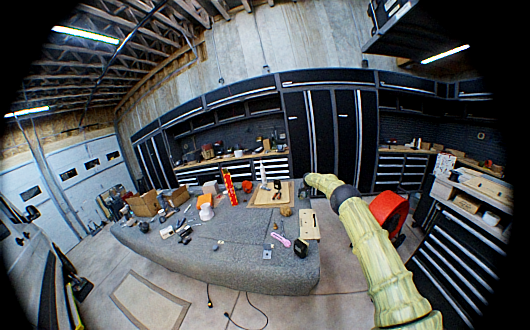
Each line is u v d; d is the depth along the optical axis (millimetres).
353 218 303
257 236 839
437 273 383
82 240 2309
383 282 152
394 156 1615
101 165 3145
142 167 3327
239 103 2250
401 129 1672
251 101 2186
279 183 1295
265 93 1813
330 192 458
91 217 2748
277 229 869
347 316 726
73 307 470
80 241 2245
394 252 181
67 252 1755
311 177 704
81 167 2420
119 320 755
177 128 2797
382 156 1704
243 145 2843
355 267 1117
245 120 2571
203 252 784
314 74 1459
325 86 1507
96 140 2832
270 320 886
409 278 127
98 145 2939
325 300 930
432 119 1240
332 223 1815
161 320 872
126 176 4225
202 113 2407
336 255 1336
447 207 374
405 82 975
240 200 1308
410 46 523
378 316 126
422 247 557
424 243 529
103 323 653
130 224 1169
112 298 983
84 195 2551
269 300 1069
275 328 811
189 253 786
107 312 792
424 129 1425
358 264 1132
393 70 1223
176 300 1109
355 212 308
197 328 844
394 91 1172
